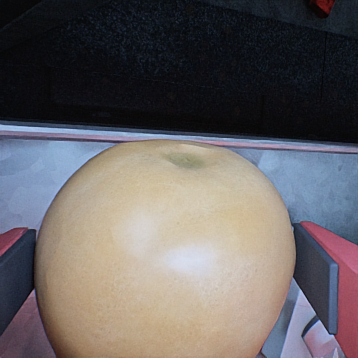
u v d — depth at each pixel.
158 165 0.118
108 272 0.104
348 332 0.102
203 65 1.375
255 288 0.110
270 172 0.360
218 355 0.110
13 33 0.559
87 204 0.111
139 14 1.263
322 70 1.630
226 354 0.111
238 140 0.270
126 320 0.103
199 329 0.104
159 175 0.115
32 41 1.127
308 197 0.384
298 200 0.378
